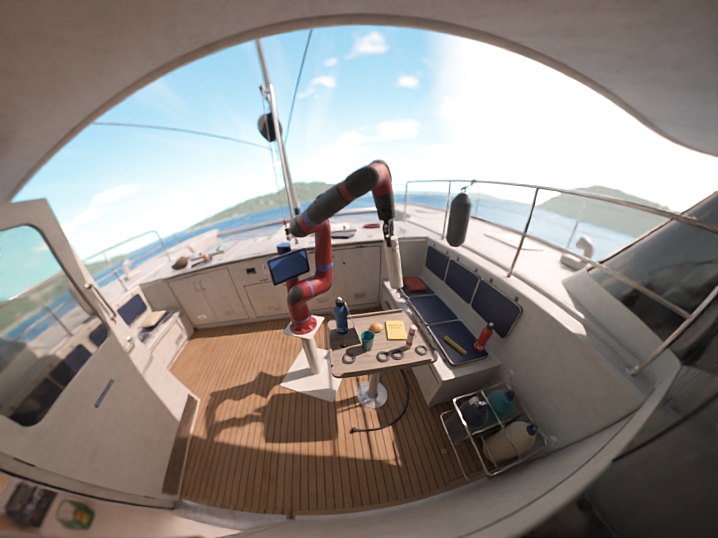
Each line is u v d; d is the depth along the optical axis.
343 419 1.287
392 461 1.000
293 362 1.790
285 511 0.797
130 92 0.248
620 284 0.414
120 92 0.228
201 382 1.631
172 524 0.629
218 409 1.389
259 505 0.815
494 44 0.204
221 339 2.169
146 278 1.951
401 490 0.845
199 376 1.696
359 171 0.474
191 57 0.239
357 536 0.397
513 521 0.159
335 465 1.022
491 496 0.418
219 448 1.112
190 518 0.687
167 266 2.237
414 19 0.198
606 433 0.281
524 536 0.103
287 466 1.027
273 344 2.023
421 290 1.740
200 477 0.919
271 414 1.354
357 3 0.165
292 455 1.089
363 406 1.362
